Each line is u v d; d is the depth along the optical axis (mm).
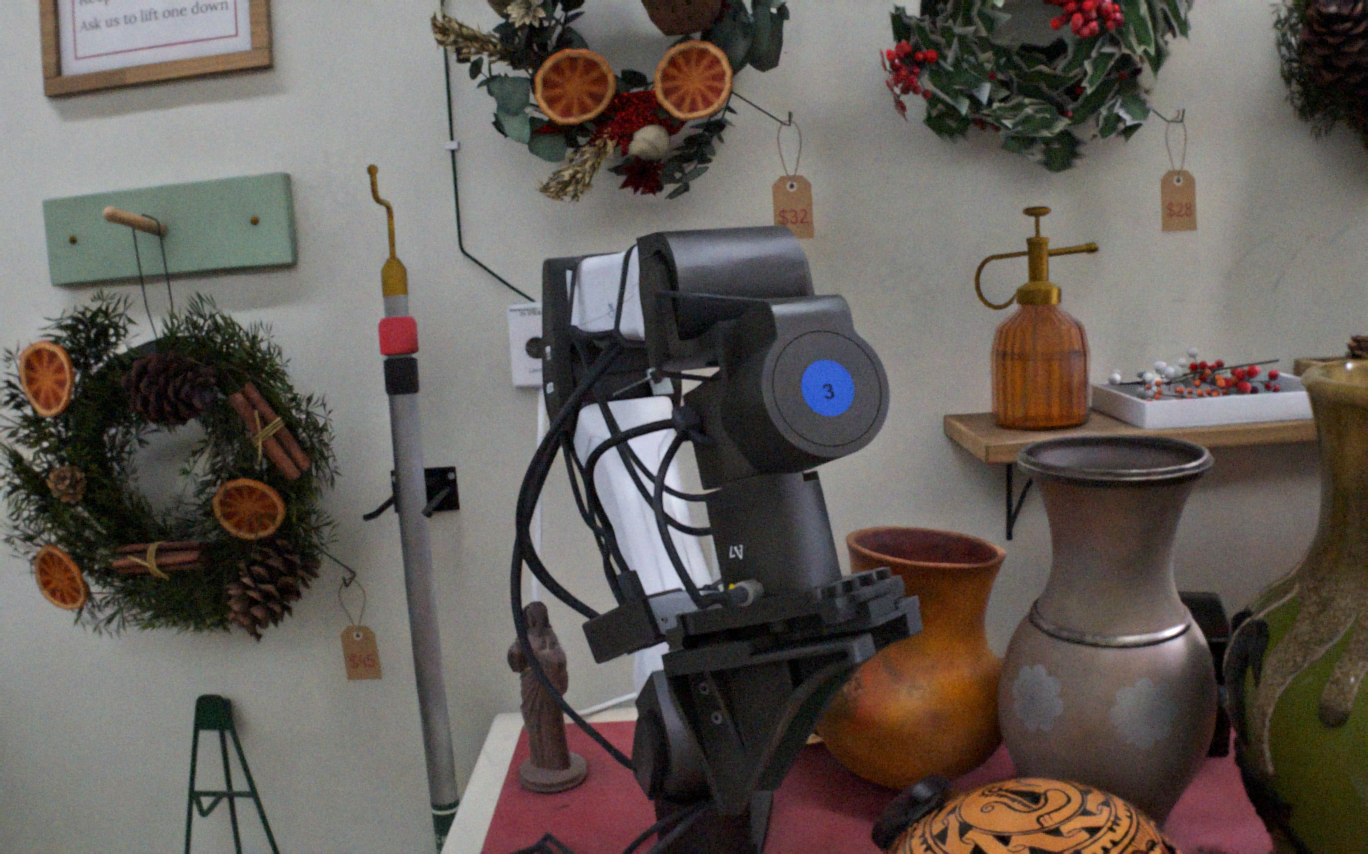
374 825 960
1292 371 899
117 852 965
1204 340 893
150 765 948
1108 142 863
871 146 862
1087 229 875
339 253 870
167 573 830
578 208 867
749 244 490
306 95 847
